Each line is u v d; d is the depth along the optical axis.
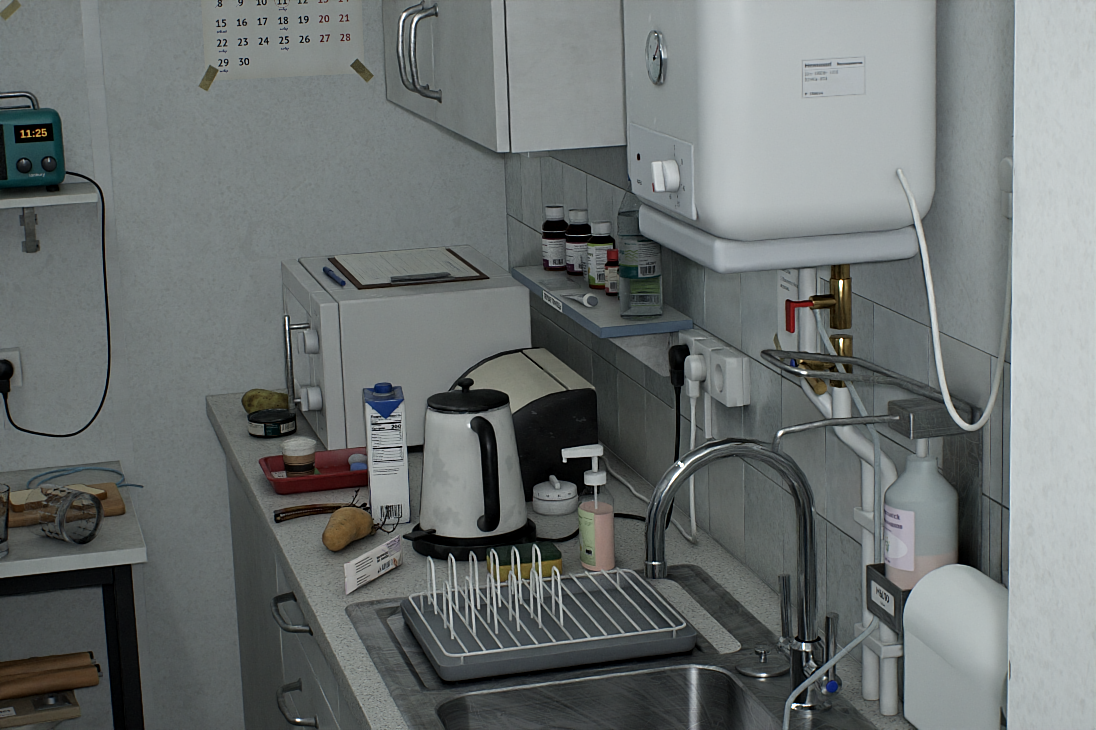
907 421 2.291
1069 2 1.101
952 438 2.358
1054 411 1.156
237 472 3.751
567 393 3.402
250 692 4.177
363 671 2.724
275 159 4.153
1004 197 2.075
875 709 2.544
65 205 4.071
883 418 2.311
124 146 4.077
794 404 2.829
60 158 3.945
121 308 4.134
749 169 2.229
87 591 4.229
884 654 2.498
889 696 2.518
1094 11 1.077
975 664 2.060
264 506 3.450
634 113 2.461
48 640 4.229
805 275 2.495
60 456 4.163
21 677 3.800
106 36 4.029
